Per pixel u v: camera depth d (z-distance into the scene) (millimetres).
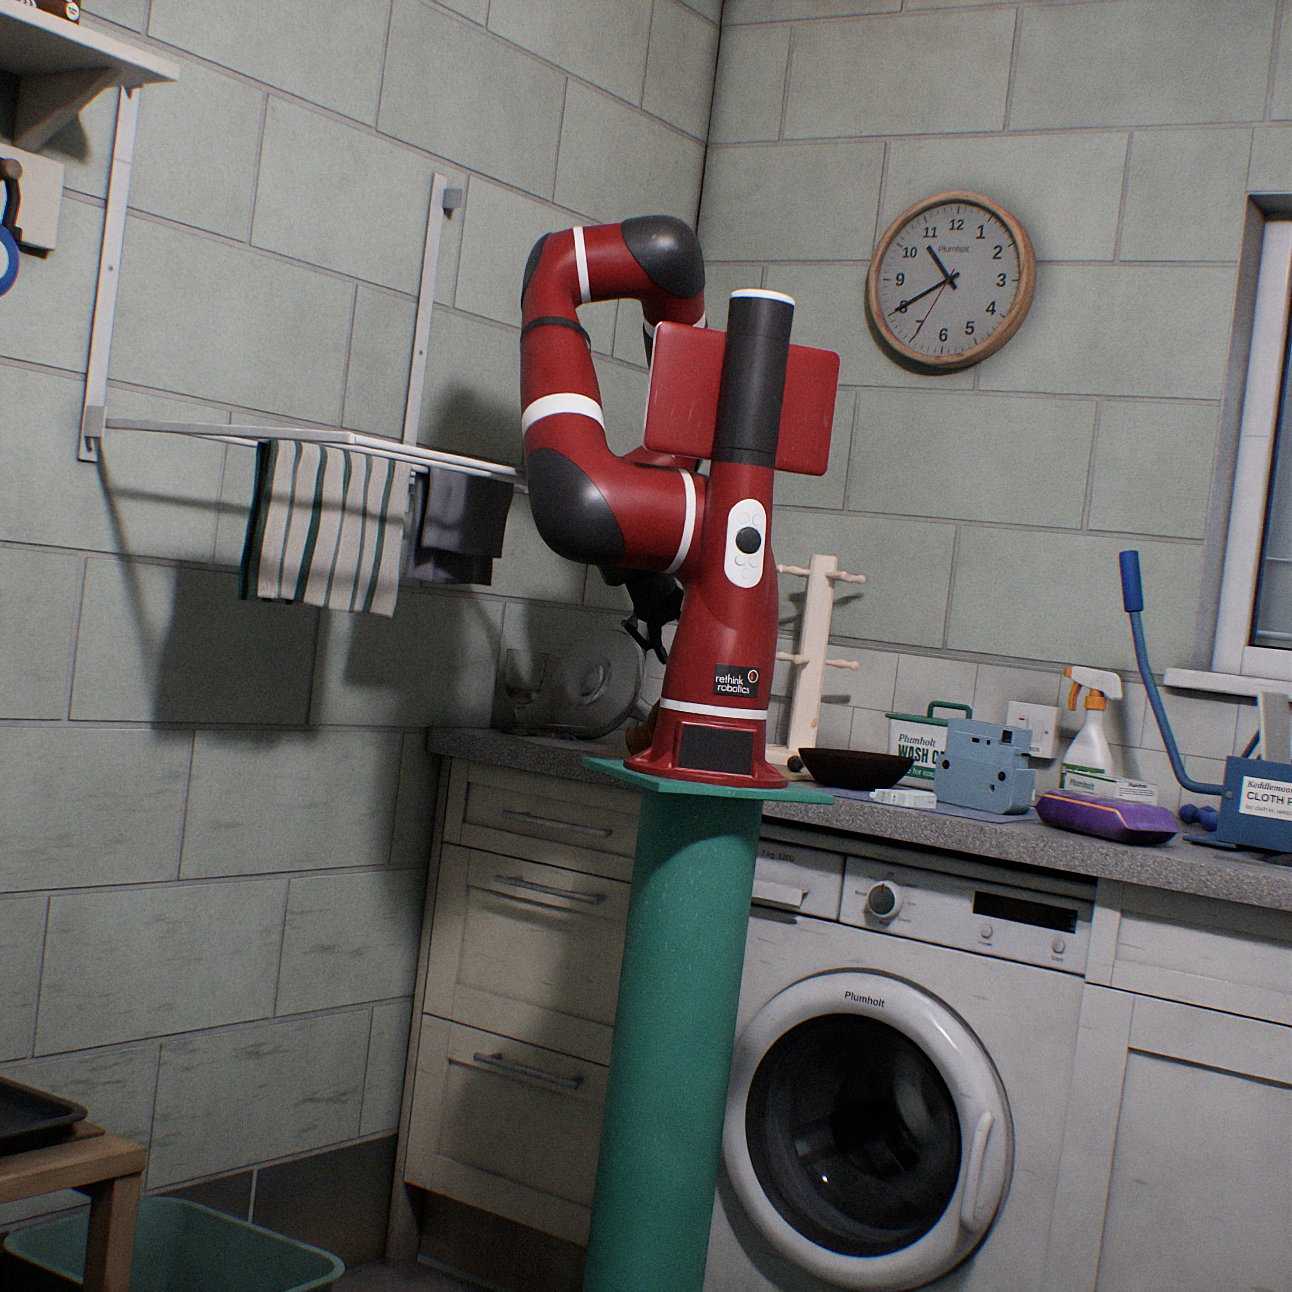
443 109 2886
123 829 2515
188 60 2459
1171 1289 2355
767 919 2736
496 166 3007
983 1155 2483
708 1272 2764
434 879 3052
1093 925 2429
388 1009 3023
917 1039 2546
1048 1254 2441
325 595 2420
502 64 2990
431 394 2940
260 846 2737
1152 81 3031
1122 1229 2395
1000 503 3150
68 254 2333
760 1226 2667
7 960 2378
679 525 2318
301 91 2632
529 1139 2931
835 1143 2931
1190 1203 2347
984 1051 2545
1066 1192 2431
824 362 2374
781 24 3434
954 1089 2511
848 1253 2595
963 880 2562
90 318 2373
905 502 3249
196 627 2584
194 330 2521
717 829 2265
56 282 2323
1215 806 2915
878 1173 3054
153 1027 2600
